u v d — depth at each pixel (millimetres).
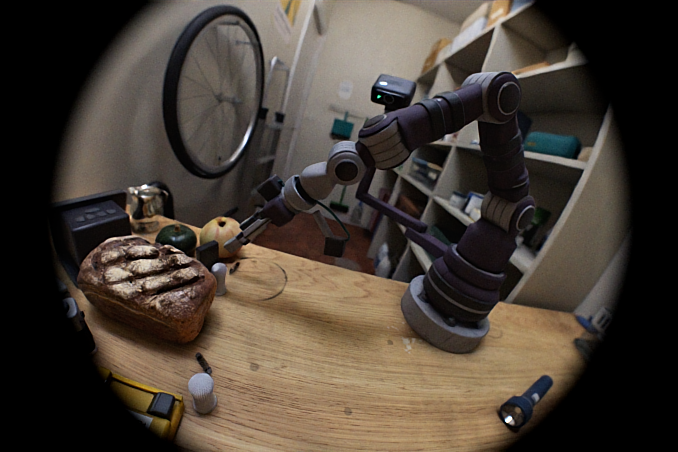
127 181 510
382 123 195
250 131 1089
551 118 871
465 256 333
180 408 149
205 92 731
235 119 1039
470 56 1364
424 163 1611
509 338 388
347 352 286
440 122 203
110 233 245
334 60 2324
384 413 215
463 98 200
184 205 832
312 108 2537
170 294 190
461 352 326
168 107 496
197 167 712
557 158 517
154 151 584
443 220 1314
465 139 1128
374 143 202
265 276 383
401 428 200
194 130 751
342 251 264
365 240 2734
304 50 1872
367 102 2499
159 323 193
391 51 2268
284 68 1287
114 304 180
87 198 242
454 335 313
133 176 527
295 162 2791
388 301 416
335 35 2213
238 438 154
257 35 781
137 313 184
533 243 781
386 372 270
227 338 251
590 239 478
